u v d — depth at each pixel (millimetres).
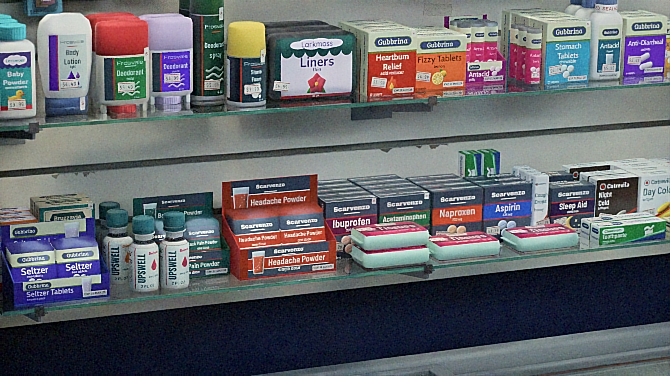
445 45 2258
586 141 2549
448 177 2408
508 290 2578
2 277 2130
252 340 2430
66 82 2053
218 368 2419
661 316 2700
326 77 2186
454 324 2554
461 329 2561
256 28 2116
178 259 2139
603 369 2553
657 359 2599
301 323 2454
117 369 2359
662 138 2600
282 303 2435
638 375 2575
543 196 2392
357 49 2227
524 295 2591
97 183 2267
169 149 2296
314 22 2268
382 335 2511
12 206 2229
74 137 2240
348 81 2200
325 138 2381
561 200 2405
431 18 2403
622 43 2382
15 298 2072
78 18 2049
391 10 2376
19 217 2154
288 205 2264
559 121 2523
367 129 2403
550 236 2343
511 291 2580
